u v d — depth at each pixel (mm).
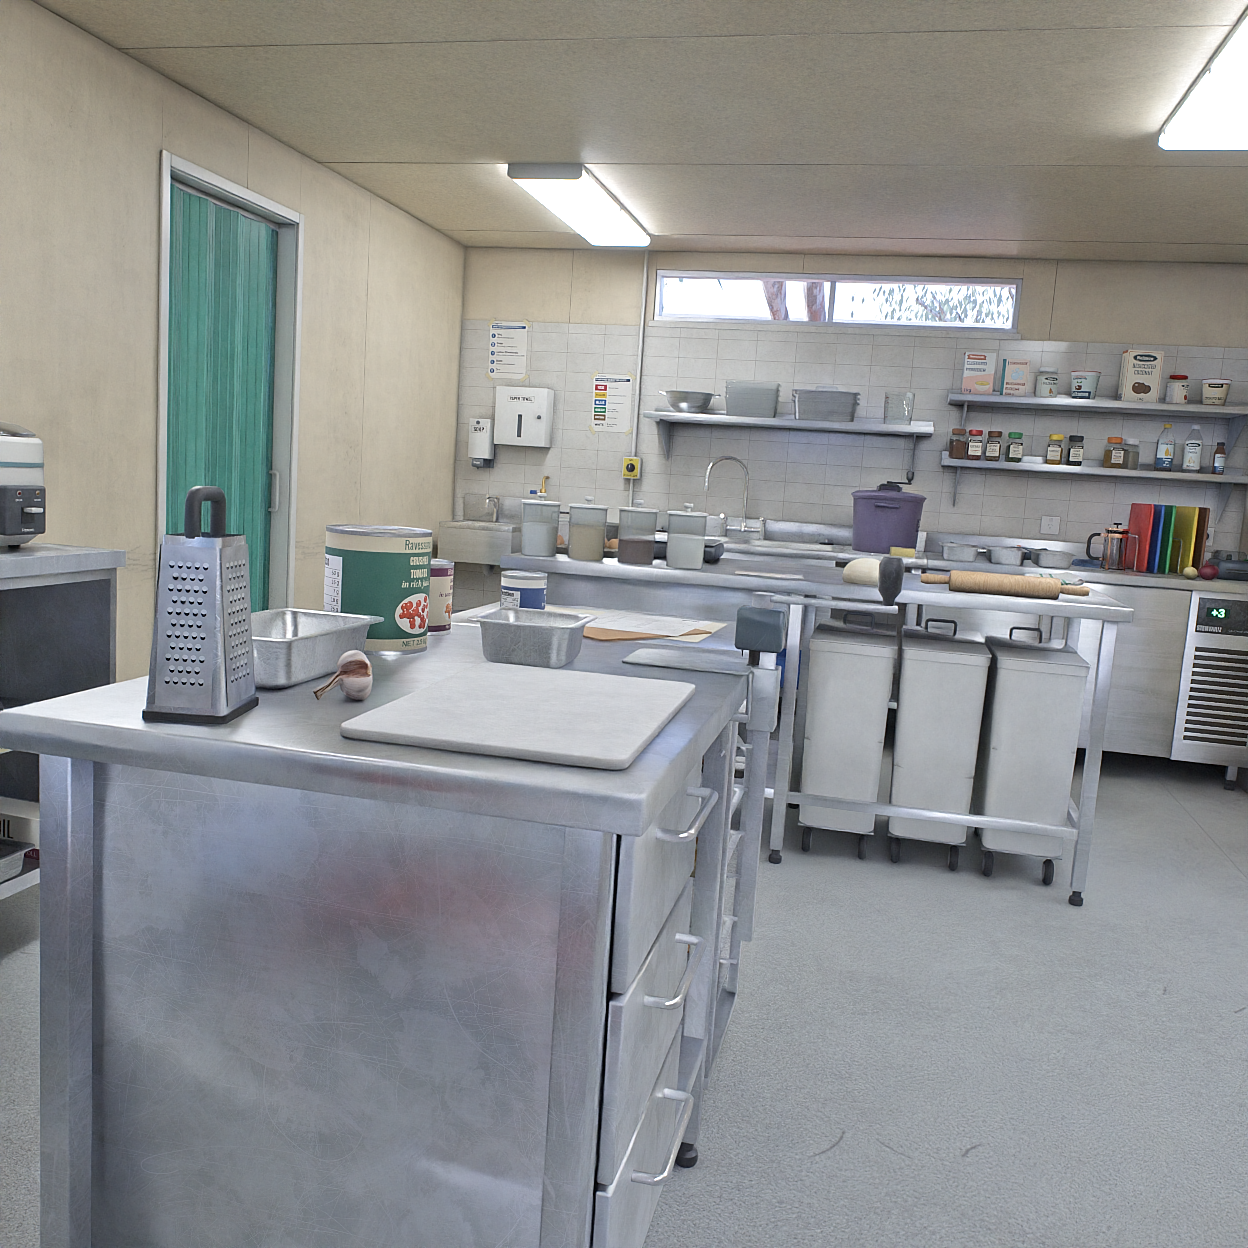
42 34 3095
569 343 6015
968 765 3539
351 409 5017
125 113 3441
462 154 4281
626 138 3939
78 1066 1236
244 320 4287
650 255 5872
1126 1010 2713
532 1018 1136
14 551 2567
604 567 3583
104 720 1156
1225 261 5229
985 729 3745
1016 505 5589
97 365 3426
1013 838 3524
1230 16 2659
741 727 3948
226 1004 1218
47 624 2834
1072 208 4476
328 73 3473
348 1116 1198
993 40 2888
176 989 1230
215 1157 1243
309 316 4595
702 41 3022
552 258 5993
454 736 1136
